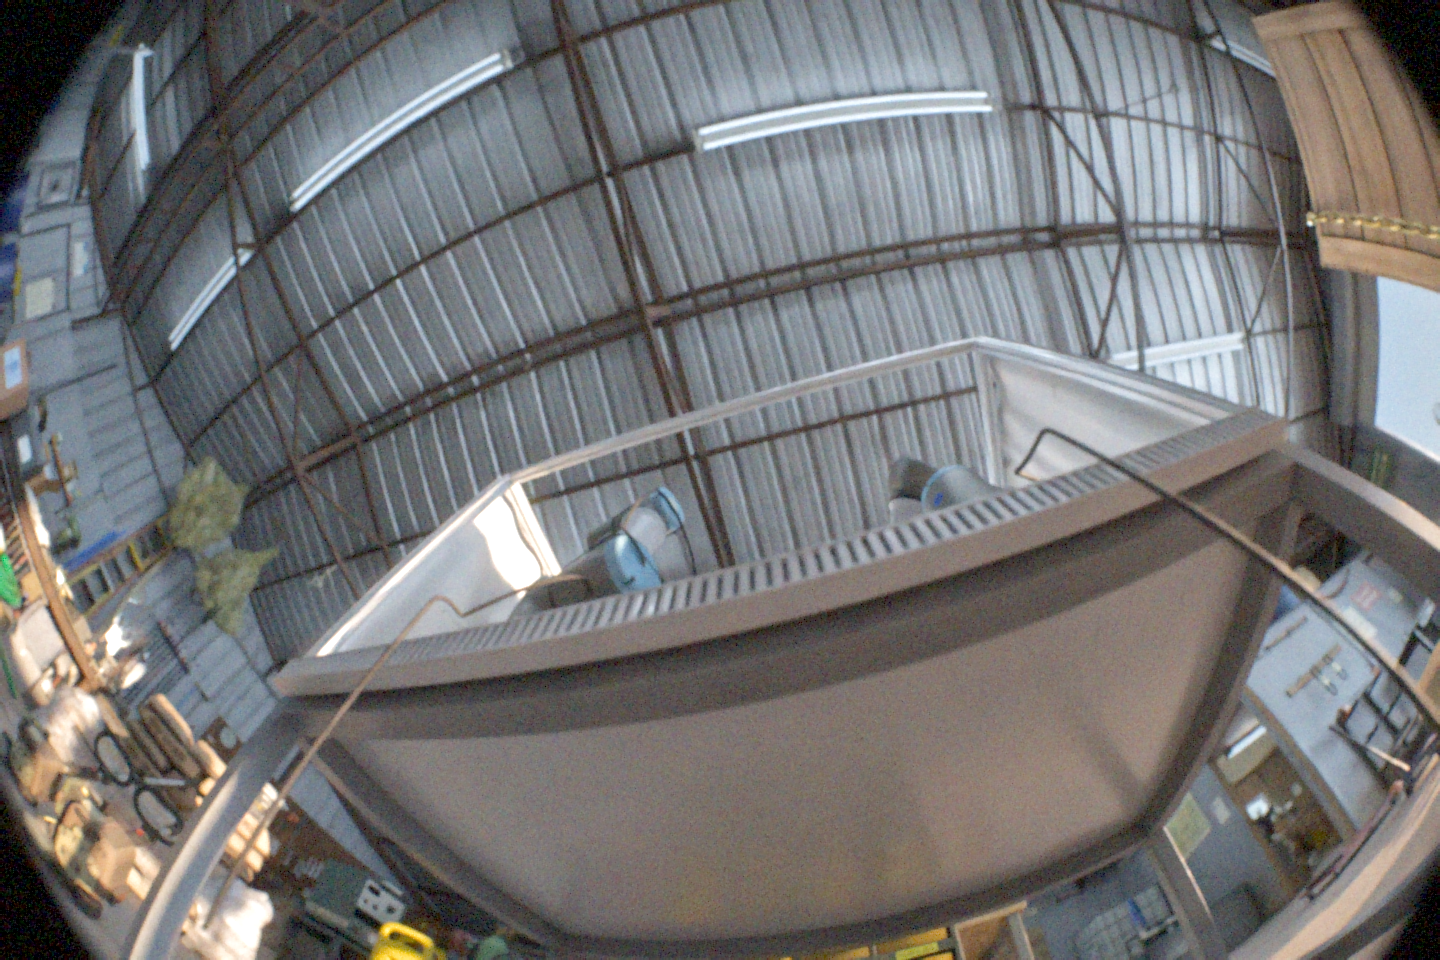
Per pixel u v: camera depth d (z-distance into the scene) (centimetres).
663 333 391.5
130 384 272.5
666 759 44.1
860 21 241.8
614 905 62.5
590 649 35.7
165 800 50.2
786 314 379.6
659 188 326.3
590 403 402.2
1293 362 324.7
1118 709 43.4
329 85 208.3
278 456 427.9
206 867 18.2
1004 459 121.8
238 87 165.2
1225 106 214.7
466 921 565.8
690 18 240.6
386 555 427.7
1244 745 335.5
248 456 388.0
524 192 313.8
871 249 353.2
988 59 245.5
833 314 376.4
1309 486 24.6
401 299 349.9
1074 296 344.3
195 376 339.9
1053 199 315.0
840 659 33.0
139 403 292.5
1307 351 317.3
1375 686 128.7
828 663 33.2
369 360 378.7
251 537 466.3
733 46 256.8
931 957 73.6
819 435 393.3
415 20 193.7
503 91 260.8
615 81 267.9
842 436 394.2
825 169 320.3
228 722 363.2
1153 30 188.0
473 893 57.8
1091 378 66.1
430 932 509.8
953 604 31.5
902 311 371.4
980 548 32.0
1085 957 314.6
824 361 386.0
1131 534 30.1
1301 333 316.6
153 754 108.0
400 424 410.5
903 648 32.7
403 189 292.0
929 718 41.8
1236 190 276.4
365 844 507.3
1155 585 36.4
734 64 266.3
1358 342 234.5
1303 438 338.1
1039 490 33.4
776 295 376.8
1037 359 83.1
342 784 45.9
